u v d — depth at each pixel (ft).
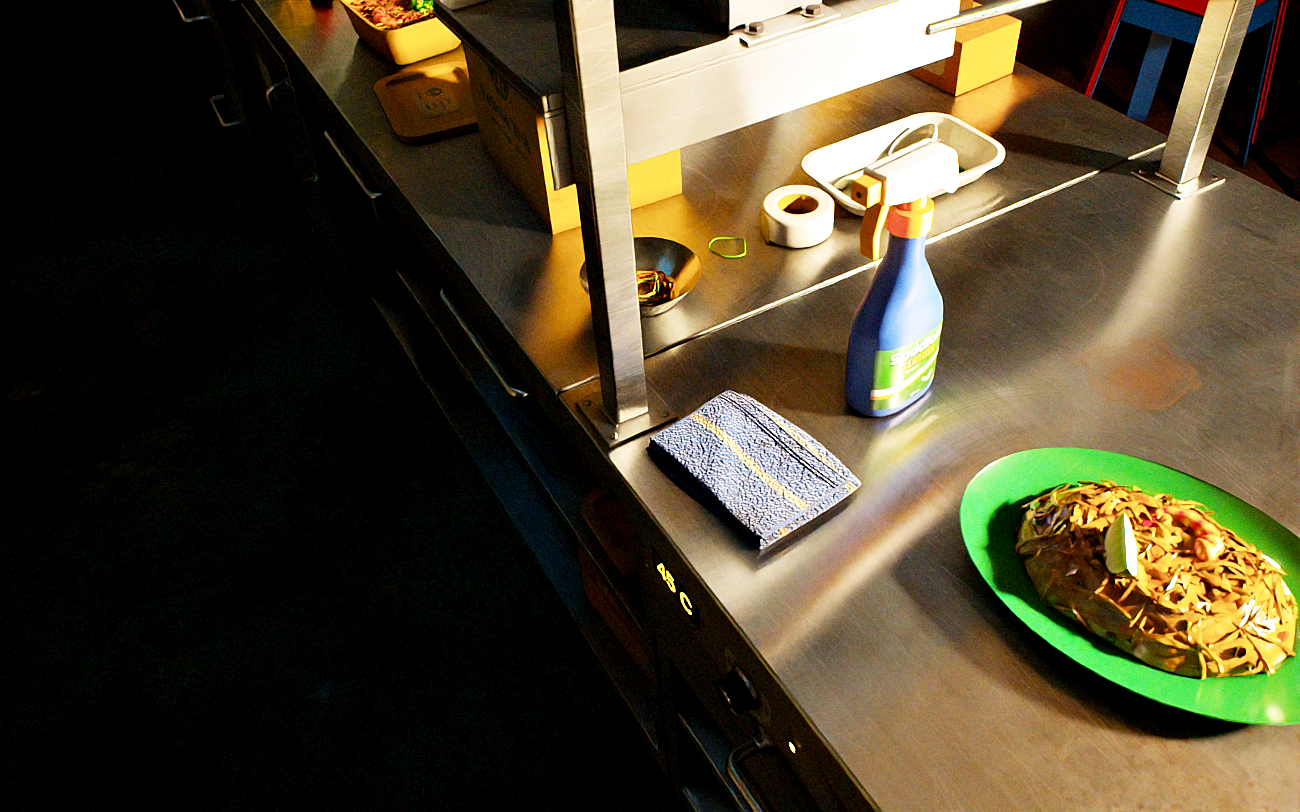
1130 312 3.120
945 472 2.708
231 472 7.135
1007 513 2.530
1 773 5.598
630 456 2.824
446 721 5.649
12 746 5.713
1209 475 2.643
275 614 6.242
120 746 5.669
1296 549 2.379
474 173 3.955
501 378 3.664
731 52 2.487
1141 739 2.145
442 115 4.300
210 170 10.162
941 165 2.465
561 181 2.465
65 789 5.506
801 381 2.996
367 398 7.594
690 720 4.177
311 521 6.762
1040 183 3.652
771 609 2.436
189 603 6.344
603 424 2.907
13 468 7.306
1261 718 2.086
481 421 6.415
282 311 8.427
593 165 2.362
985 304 3.192
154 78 11.755
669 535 2.617
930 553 2.523
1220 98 3.391
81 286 8.871
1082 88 8.803
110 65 12.086
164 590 6.430
